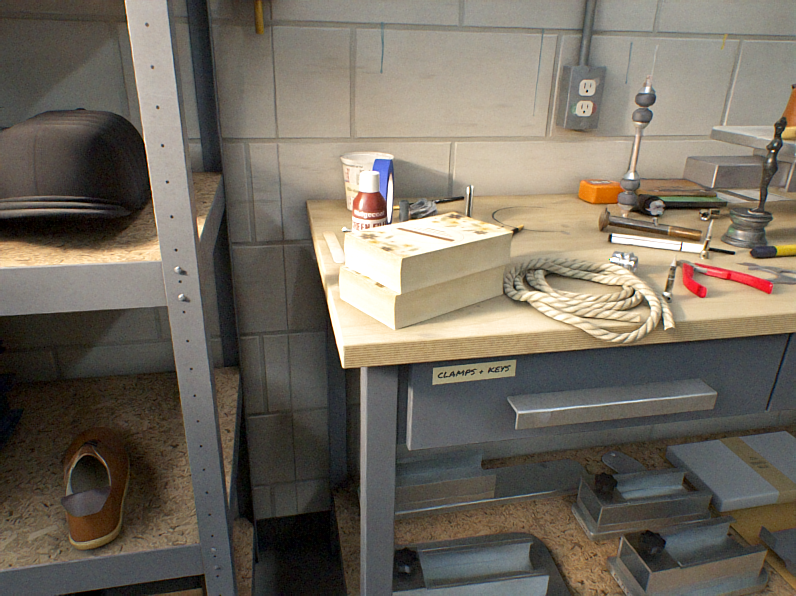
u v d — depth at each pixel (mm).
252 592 1241
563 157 1239
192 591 902
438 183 1206
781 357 765
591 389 719
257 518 1445
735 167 965
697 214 1132
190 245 653
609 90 1202
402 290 631
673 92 1232
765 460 1455
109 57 1004
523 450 1531
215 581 846
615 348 705
